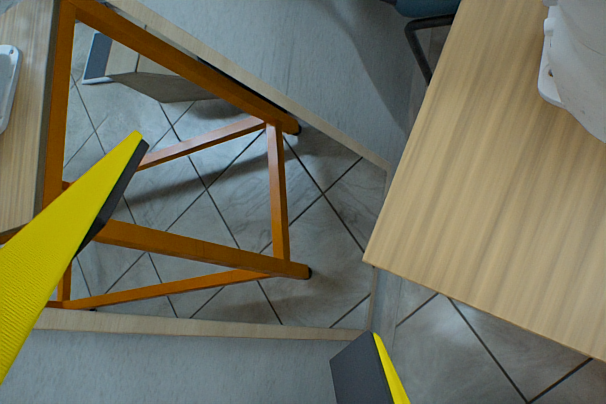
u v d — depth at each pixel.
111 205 0.073
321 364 1.122
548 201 0.473
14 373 0.595
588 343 0.432
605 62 0.349
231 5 0.866
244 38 0.895
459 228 0.510
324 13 1.088
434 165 0.537
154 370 0.762
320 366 1.119
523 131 0.498
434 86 0.556
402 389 0.102
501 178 0.500
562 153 0.476
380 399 0.099
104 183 0.072
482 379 1.269
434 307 1.368
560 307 0.449
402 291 1.422
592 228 0.450
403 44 1.395
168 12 0.761
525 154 0.493
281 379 1.010
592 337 0.431
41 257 0.050
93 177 0.071
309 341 1.083
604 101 0.407
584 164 0.464
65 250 0.054
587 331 0.434
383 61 1.305
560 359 1.191
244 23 0.893
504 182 0.497
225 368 0.883
